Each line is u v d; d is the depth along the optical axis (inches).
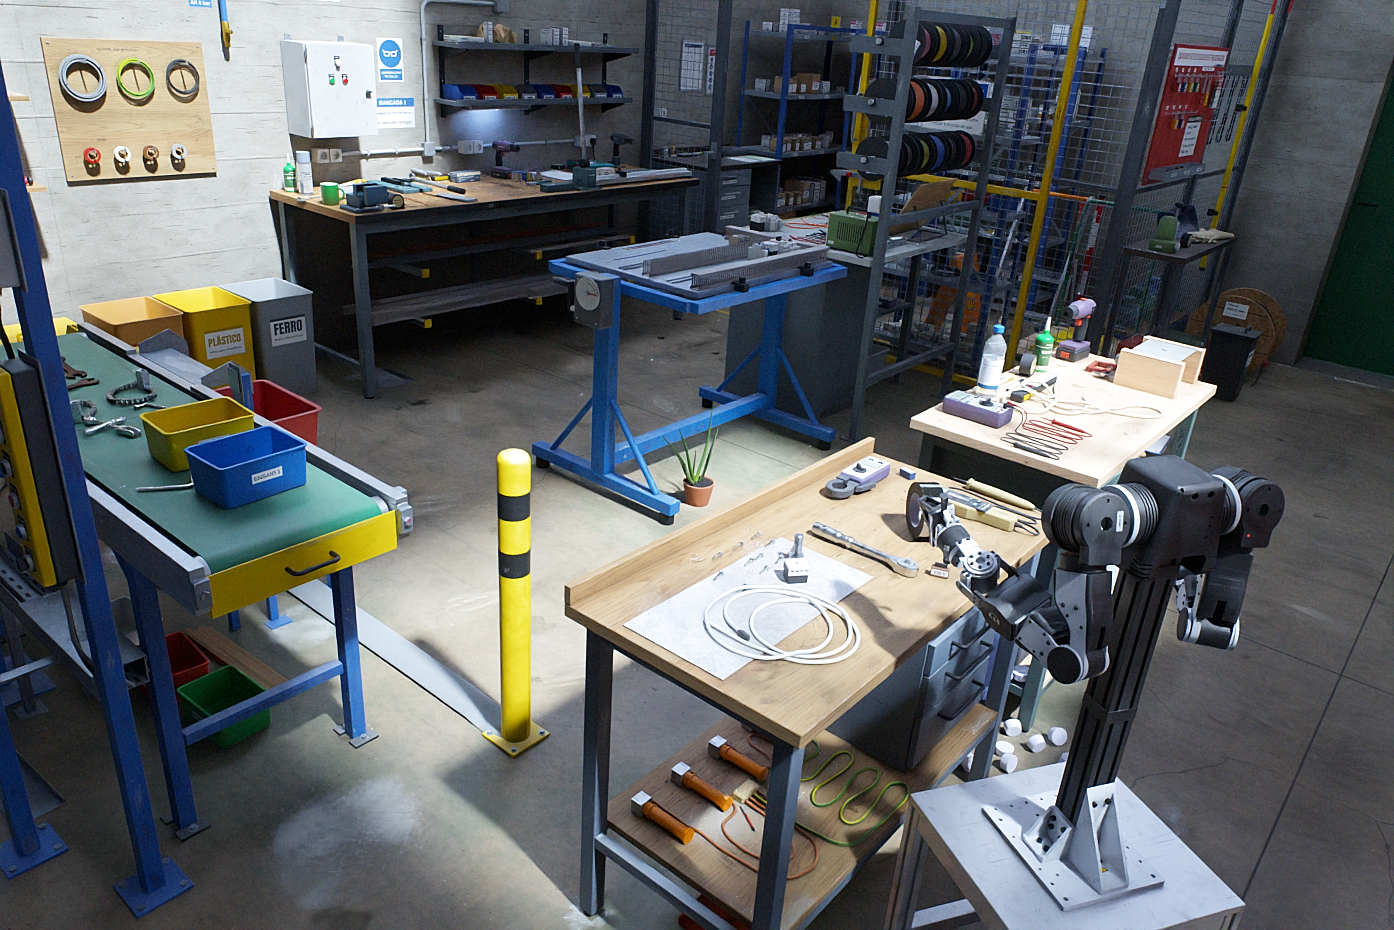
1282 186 250.81
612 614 74.29
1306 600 148.30
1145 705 121.83
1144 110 186.75
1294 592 150.27
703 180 261.59
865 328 183.30
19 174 62.83
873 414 206.68
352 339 219.61
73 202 170.02
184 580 75.73
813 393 196.10
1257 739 117.32
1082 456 104.96
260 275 199.12
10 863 88.40
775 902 71.61
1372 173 247.99
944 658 89.01
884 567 83.65
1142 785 108.59
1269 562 158.61
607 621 73.40
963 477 112.96
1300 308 255.62
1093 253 284.46
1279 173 250.46
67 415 69.35
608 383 155.11
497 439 181.41
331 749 104.82
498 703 113.55
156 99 174.21
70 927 83.31
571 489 164.87
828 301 189.70
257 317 182.45
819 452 186.40
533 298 224.20
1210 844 101.24
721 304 147.41
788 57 276.62
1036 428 111.56
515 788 101.51
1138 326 237.62
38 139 163.36
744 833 84.20
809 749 94.49
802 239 190.91
